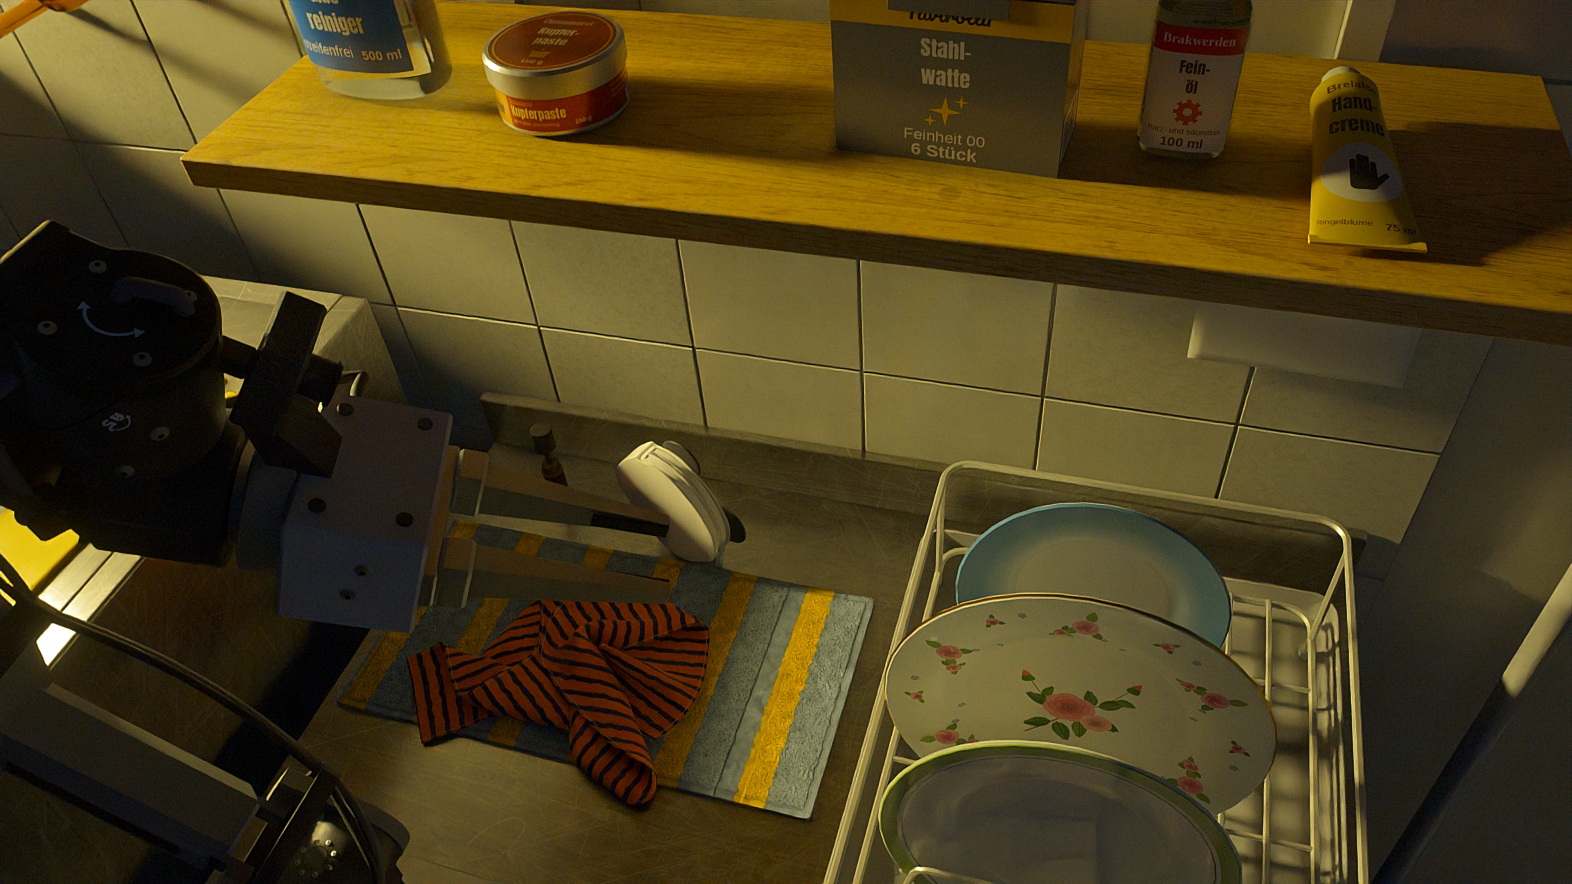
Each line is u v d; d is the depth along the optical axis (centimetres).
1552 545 88.9
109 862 78.1
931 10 55.2
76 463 36.8
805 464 104.1
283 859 64.9
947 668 72.0
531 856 83.4
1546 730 103.5
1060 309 86.2
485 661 94.1
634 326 100.4
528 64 63.3
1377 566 94.7
